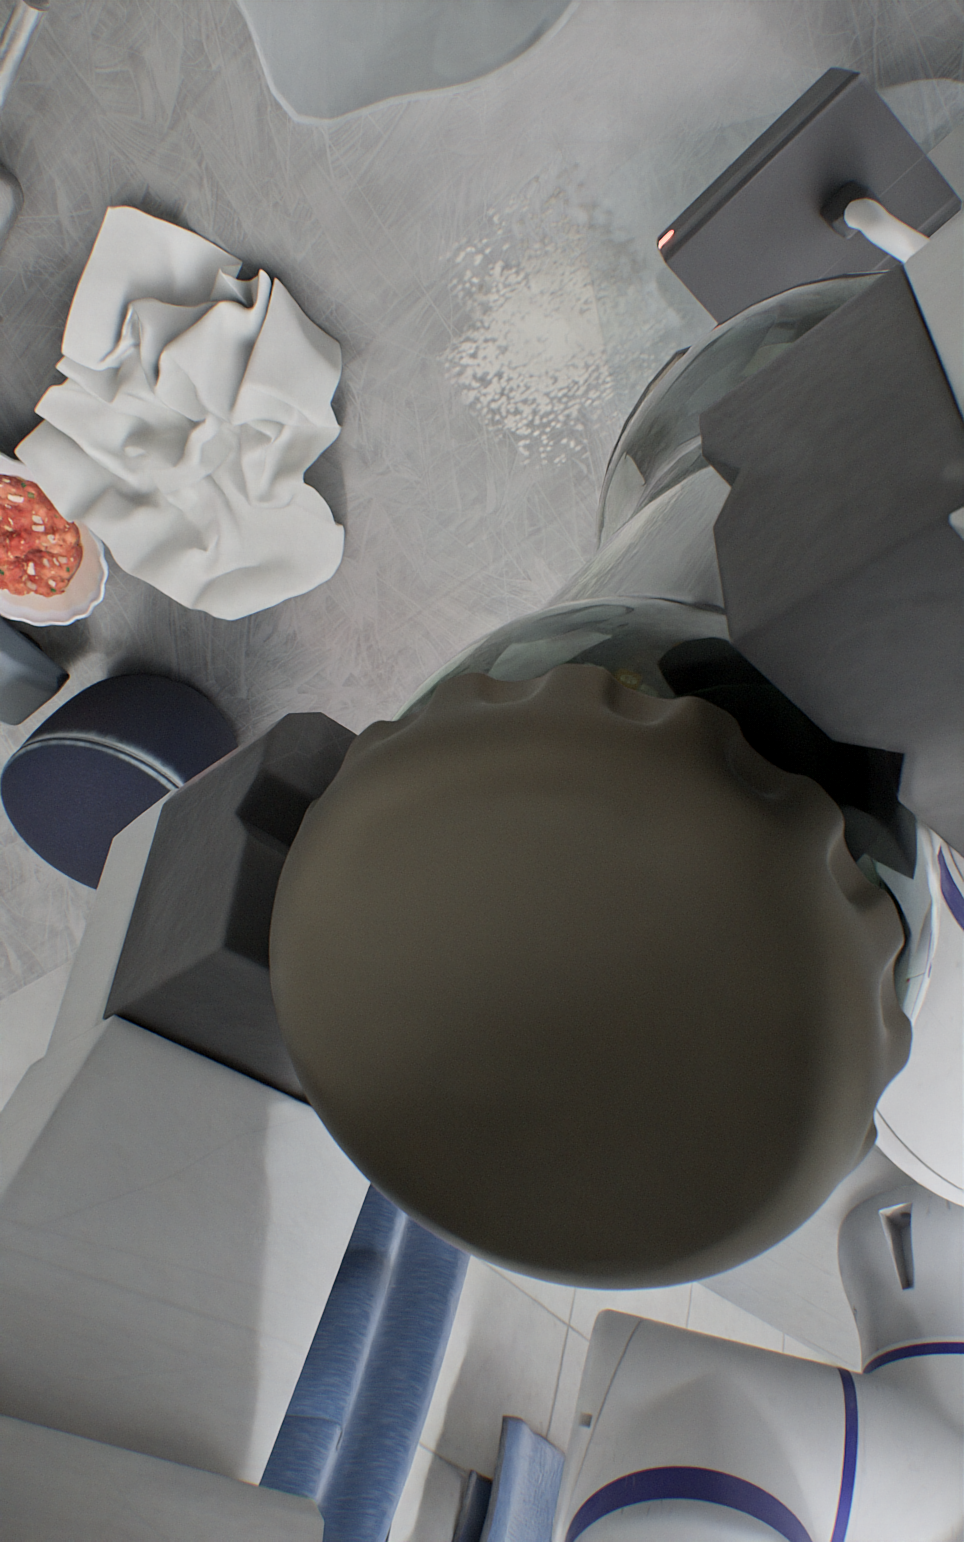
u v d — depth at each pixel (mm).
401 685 718
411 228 543
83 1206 60
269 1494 60
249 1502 59
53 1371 59
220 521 648
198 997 61
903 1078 380
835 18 454
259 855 62
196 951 59
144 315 570
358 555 664
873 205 297
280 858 63
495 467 610
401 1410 1138
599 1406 804
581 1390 882
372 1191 1225
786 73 470
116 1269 61
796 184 329
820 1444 791
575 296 545
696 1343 854
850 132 322
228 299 570
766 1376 830
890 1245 922
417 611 679
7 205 555
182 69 522
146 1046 62
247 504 659
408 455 617
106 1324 61
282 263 568
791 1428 798
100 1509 53
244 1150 65
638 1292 1536
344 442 621
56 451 641
